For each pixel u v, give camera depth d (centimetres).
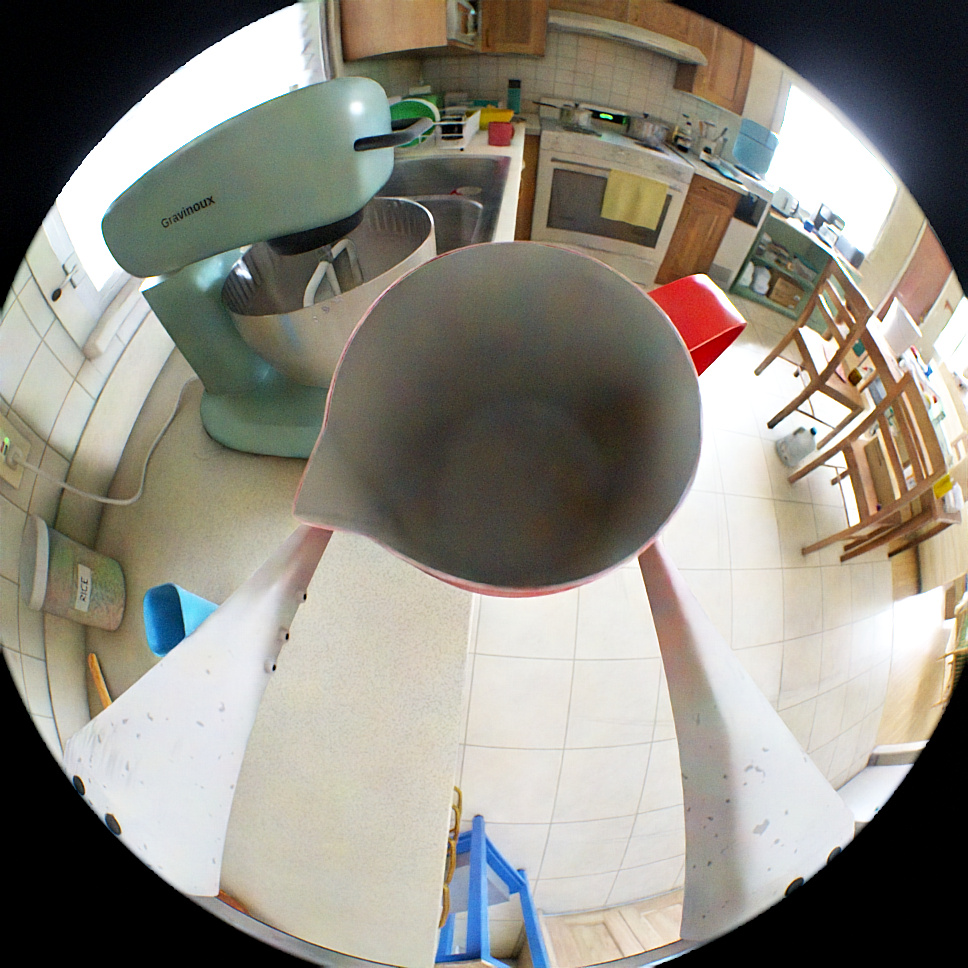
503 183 67.8
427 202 63.8
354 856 20.0
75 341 22.5
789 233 150.5
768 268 173.3
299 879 16.6
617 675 108.5
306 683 28.3
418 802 23.9
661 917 37.2
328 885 16.9
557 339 11.9
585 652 112.2
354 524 8.2
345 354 7.8
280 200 15.7
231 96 25.6
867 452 92.7
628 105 111.4
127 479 36.3
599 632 114.9
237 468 37.2
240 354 33.3
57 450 23.0
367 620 31.2
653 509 8.3
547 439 18.8
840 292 146.9
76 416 26.7
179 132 23.2
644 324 8.0
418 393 13.6
